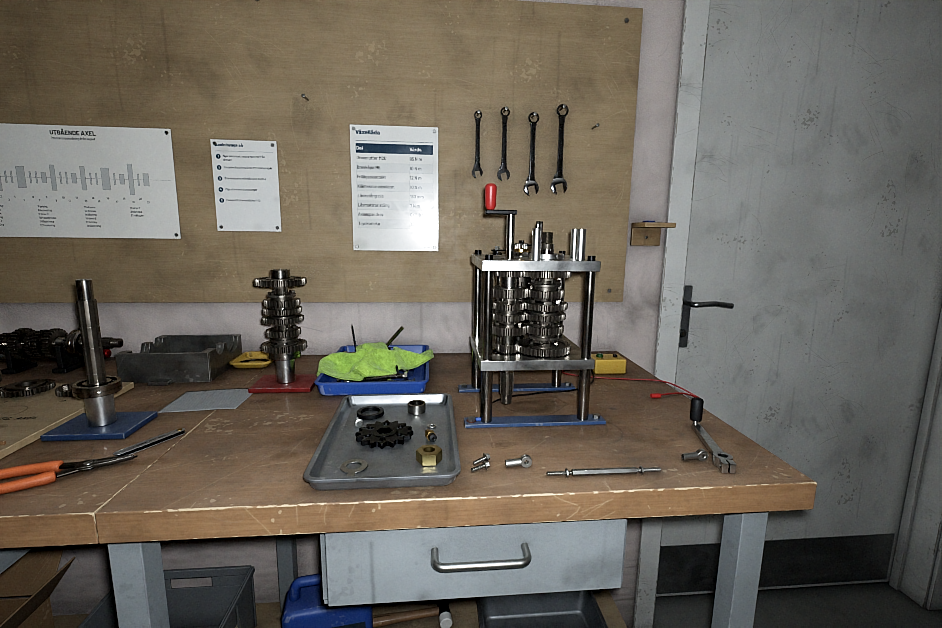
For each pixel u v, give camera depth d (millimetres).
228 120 1074
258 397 896
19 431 709
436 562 580
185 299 1134
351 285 1166
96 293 1112
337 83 1083
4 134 1034
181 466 636
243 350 1185
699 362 1431
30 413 777
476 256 831
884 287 1448
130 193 1080
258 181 1102
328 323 1194
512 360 764
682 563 1551
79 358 1106
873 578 1639
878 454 1553
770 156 1340
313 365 1108
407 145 1120
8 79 1018
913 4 1304
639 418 821
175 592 1172
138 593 595
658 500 599
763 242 1384
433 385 979
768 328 1434
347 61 1077
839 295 1438
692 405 780
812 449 1524
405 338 1220
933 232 1431
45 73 1023
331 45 1068
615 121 1159
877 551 1620
